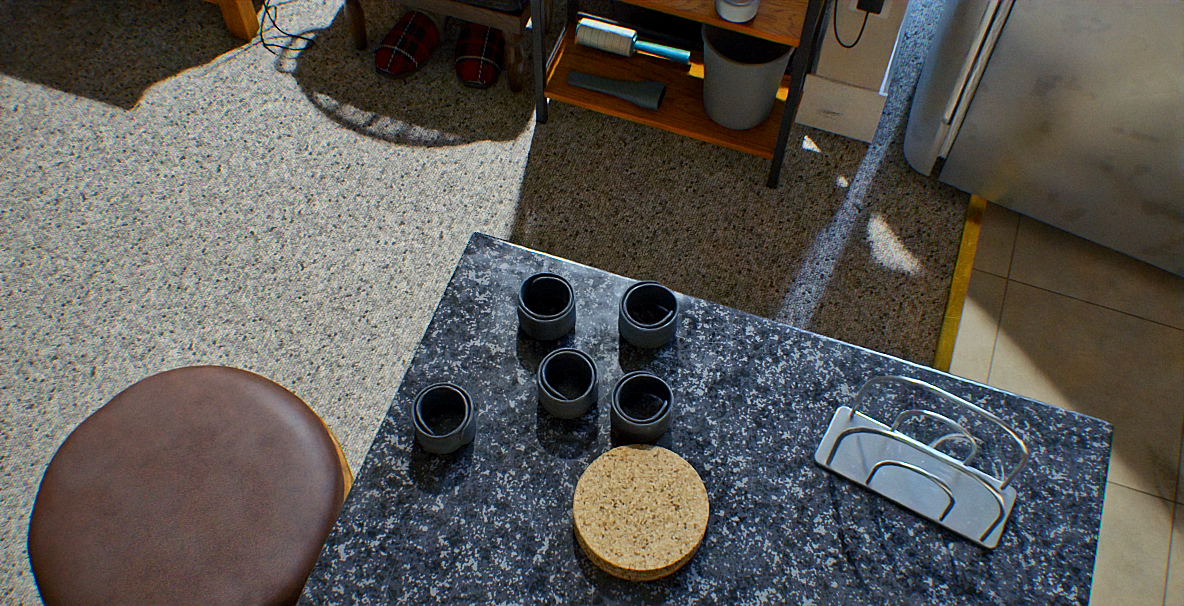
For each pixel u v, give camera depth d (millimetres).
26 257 2075
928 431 917
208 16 2362
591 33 2166
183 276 2057
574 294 941
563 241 2097
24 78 2281
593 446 909
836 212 2133
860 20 1986
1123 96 1775
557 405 902
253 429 1196
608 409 925
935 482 835
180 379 1228
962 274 2065
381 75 2286
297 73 2288
